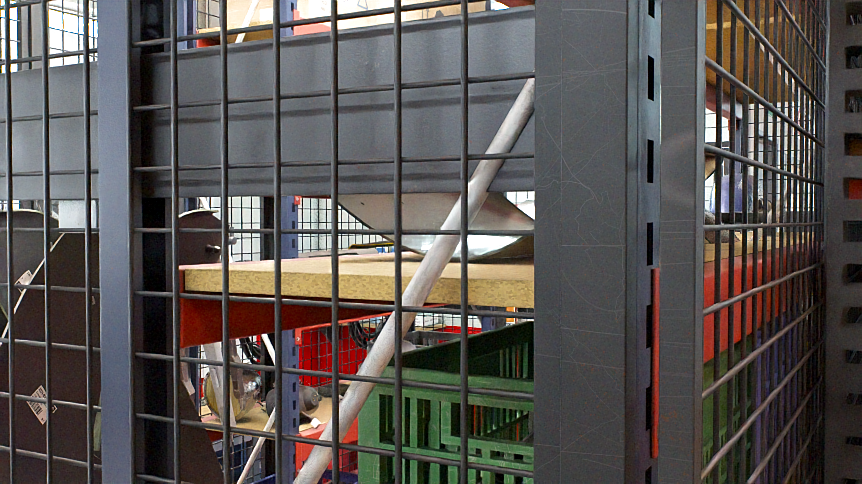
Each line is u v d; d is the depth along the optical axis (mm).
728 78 586
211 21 5199
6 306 1248
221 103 666
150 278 780
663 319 490
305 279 700
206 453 1445
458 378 926
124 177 722
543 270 536
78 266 1226
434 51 604
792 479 948
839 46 1022
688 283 483
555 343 533
